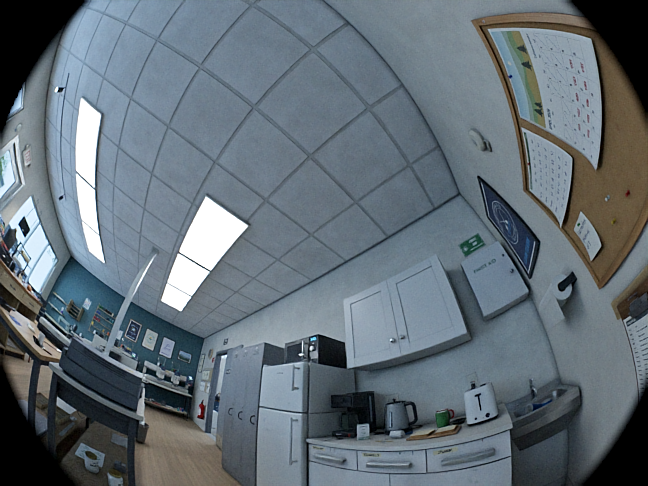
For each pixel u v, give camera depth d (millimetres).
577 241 269
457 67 410
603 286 158
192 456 1190
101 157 1092
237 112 1180
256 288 2903
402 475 439
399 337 1168
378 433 885
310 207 1869
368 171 1599
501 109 373
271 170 1575
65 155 775
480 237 1364
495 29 131
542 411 302
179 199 1700
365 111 1230
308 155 1497
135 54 511
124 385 438
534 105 215
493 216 1055
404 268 1815
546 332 647
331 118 1272
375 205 1856
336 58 933
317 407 1063
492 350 900
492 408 484
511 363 750
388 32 551
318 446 780
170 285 2905
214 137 1301
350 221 1999
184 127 1181
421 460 449
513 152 465
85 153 931
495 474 198
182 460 964
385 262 2026
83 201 1377
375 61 936
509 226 846
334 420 1082
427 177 1612
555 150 234
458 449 391
